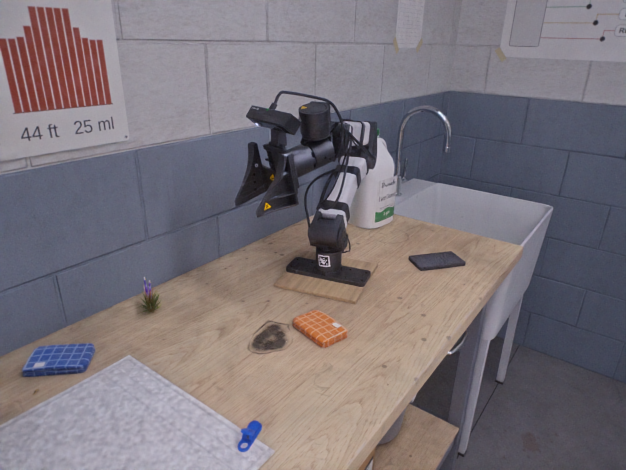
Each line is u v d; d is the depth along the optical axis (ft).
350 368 2.683
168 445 2.132
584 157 6.432
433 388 6.818
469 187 7.536
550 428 6.165
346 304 3.327
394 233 4.569
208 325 3.044
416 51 5.995
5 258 2.603
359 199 4.574
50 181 2.696
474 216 6.493
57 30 2.512
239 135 3.826
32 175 2.608
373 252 4.150
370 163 3.859
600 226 6.577
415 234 4.559
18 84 2.427
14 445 2.111
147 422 2.255
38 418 2.261
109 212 3.050
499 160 7.124
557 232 6.944
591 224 6.637
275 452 2.128
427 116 6.795
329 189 5.145
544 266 7.211
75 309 3.029
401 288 3.561
